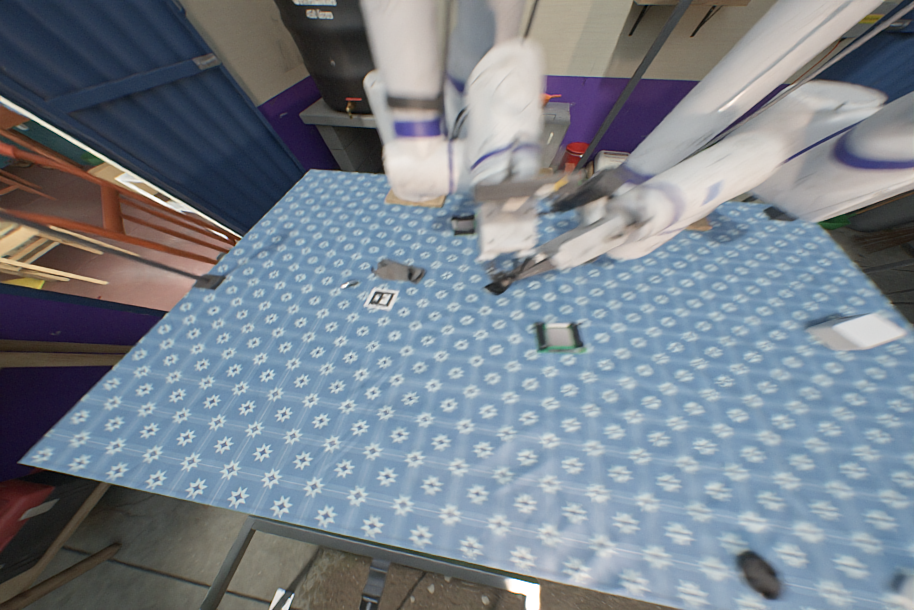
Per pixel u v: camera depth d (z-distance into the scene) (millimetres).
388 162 327
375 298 496
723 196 243
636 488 324
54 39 669
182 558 831
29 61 653
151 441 360
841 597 270
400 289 508
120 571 816
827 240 573
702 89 248
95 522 885
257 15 1206
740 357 421
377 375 410
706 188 234
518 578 487
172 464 344
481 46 326
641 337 443
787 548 291
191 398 393
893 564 283
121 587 796
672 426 364
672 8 1196
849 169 321
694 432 359
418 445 354
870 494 318
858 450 345
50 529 710
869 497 316
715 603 268
